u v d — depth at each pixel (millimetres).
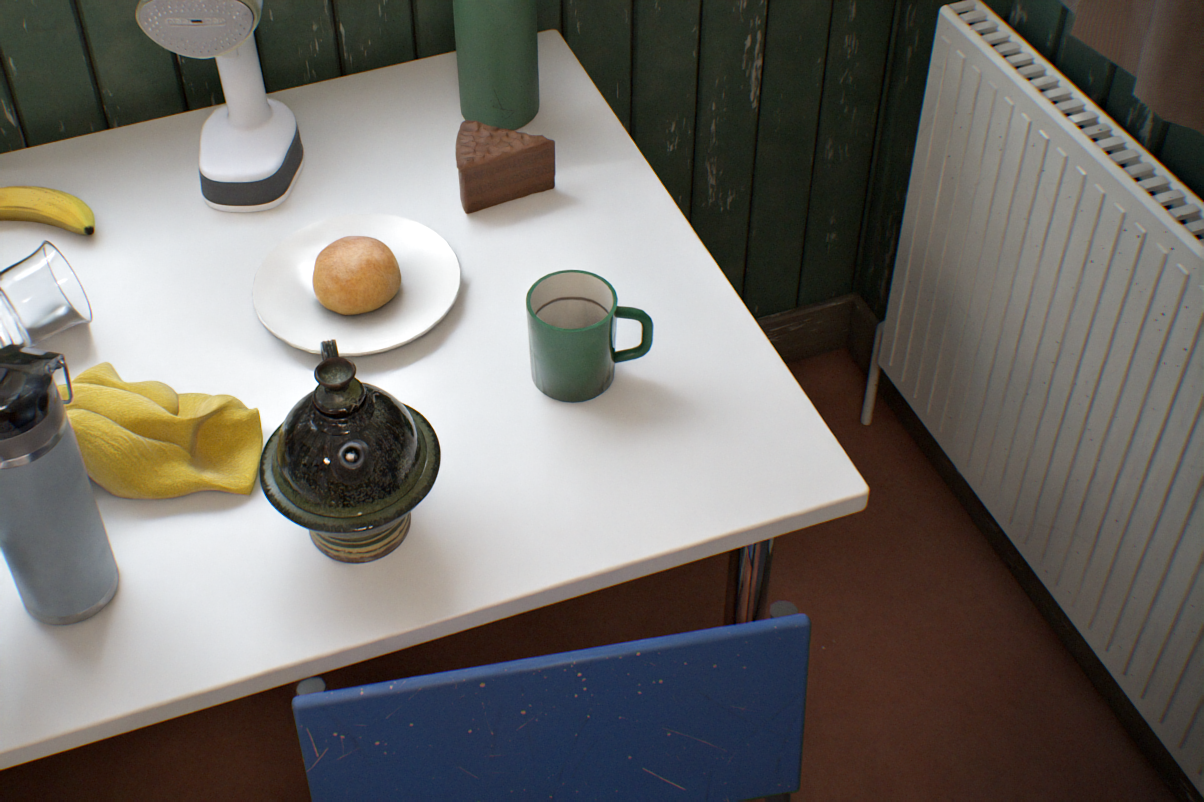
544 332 1341
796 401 1380
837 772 1909
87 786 1956
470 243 1569
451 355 1450
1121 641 1752
